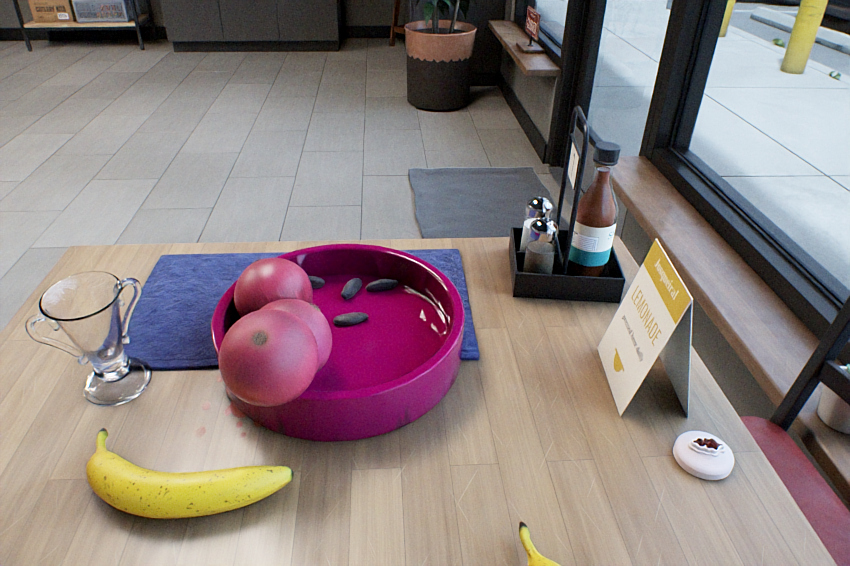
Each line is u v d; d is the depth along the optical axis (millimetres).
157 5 4979
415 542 463
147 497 457
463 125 3434
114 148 3076
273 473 483
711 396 599
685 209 1592
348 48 4916
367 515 482
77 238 2317
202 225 2417
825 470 919
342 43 5060
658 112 1799
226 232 2373
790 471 874
